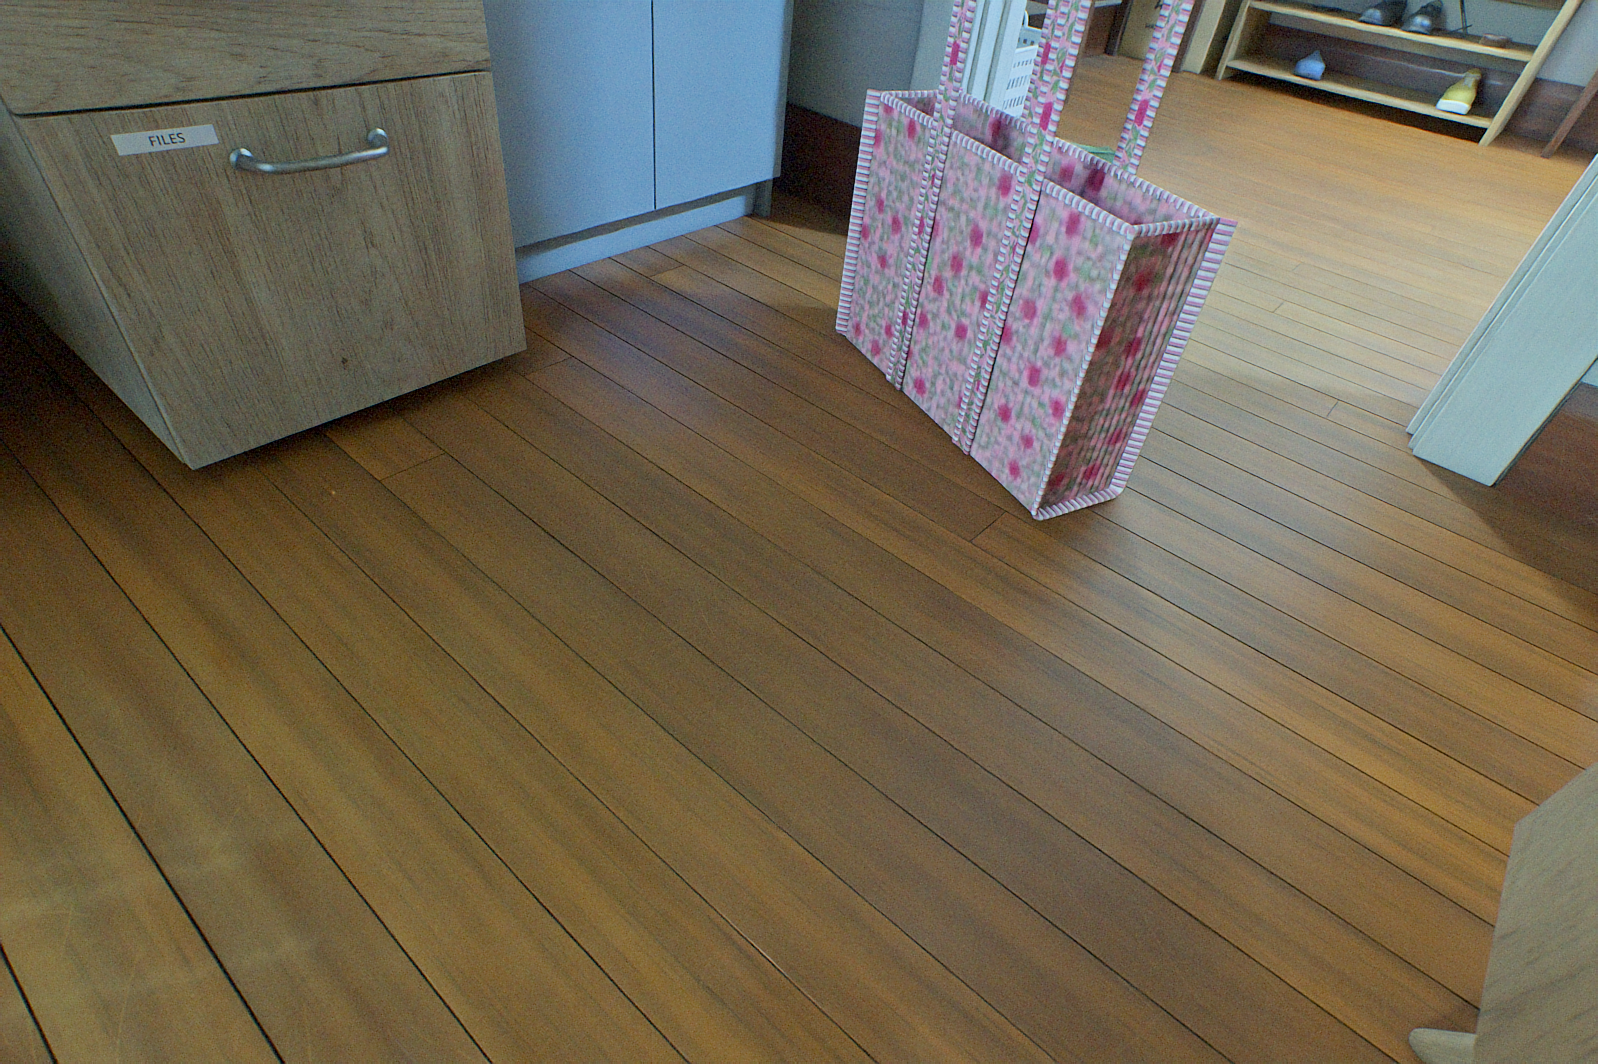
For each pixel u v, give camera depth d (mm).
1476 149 2784
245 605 796
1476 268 1895
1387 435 1276
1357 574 1011
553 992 571
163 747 677
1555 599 1014
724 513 973
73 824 624
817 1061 556
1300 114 2921
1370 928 668
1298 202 2136
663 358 1218
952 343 1087
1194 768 769
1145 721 805
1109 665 856
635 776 704
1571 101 2905
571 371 1166
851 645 841
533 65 1136
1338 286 1723
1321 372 1414
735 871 651
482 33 889
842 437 1114
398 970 571
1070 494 1045
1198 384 1334
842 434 1120
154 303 785
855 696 793
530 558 884
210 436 880
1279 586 979
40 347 1075
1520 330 1093
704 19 1307
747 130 1492
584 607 841
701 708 764
